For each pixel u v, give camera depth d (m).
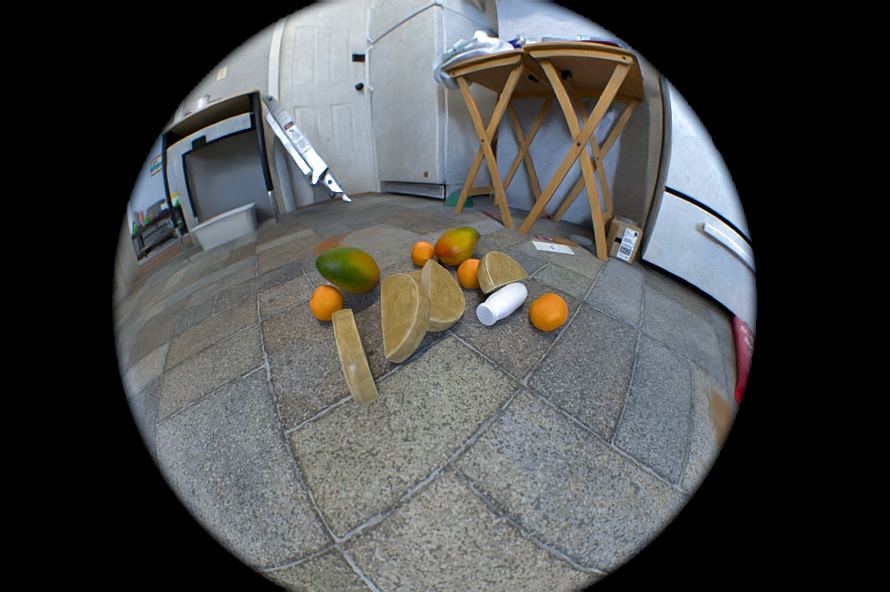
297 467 0.156
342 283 0.314
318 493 0.139
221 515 0.084
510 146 0.960
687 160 0.262
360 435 0.192
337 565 0.087
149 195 1.455
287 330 0.319
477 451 0.179
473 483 0.154
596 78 0.384
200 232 0.731
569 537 0.099
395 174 1.338
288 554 0.082
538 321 0.290
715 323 0.284
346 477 0.156
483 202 1.223
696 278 0.370
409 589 0.076
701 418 0.138
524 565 0.087
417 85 0.854
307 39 0.701
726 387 0.147
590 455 0.159
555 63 0.386
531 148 0.886
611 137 0.544
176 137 0.411
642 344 0.271
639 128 0.472
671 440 0.138
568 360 0.263
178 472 0.092
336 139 1.369
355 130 1.419
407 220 0.856
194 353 0.257
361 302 0.382
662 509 0.076
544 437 0.184
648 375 0.222
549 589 0.058
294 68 0.829
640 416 0.178
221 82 0.482
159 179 1.521
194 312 0.358
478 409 0.216
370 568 0.090
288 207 1.304
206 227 0.745
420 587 0.078
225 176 0.903
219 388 0.213
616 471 0.137
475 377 0.251
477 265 0.376
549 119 0.743
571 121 0.429
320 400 0.221
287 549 0.086
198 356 0.253
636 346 0.270
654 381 0.212
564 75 0.432
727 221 0.228
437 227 0.761
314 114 1.151
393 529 0.121
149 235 1.566
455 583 0.081
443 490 0.150
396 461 0.172
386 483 0.155
